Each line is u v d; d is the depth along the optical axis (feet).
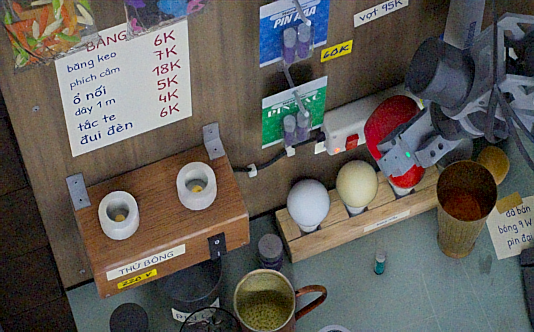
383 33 5.403
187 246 5.410
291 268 6.225
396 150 5.142
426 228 6.305
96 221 5.387
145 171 5.482
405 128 5.135
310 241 6.167
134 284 5.497
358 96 5.726
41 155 5.151
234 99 5.368
